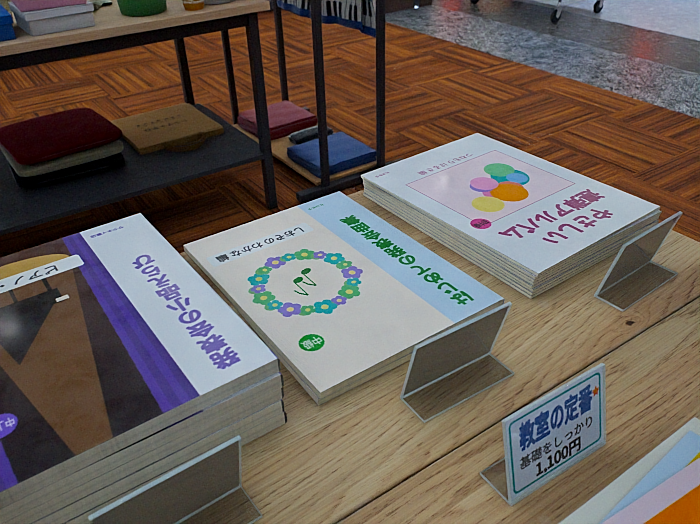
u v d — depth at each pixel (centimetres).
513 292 69.9
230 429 51.6
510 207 78.6
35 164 202.1
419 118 306.1
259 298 67.3
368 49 405.5
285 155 262.3
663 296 68.6
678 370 59.3
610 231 73.4
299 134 270.4
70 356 52.2
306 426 54.9
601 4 464.5
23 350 52.9
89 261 63.9
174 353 52.1
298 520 47.4
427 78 355.1
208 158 221.4
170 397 48.0
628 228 74.7
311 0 205.3
